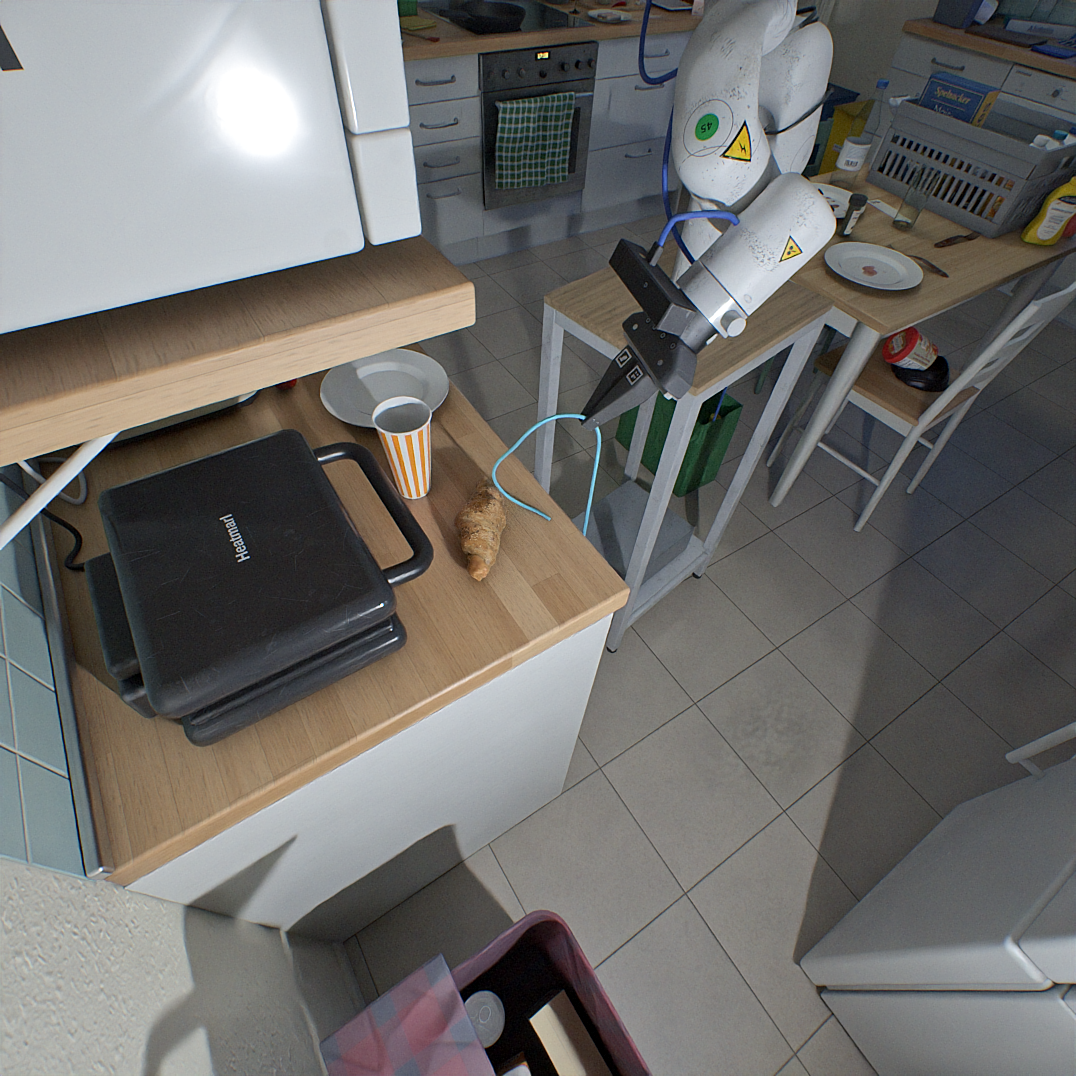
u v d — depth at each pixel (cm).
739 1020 117.9
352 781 65.3
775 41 54.7
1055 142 167.5
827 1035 117.1
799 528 200.5
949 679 167.5
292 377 28.5
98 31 19.3
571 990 95.0
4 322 23.3
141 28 19.8
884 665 169.3
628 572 137.2
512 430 224.5
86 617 65.7
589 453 218.6
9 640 54.6
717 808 142.8
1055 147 167.3
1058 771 111.9
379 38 23.6
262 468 64.7
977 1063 84.3
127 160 21.9
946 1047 89.1
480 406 232.5
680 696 160.4
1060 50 260.4
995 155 167.0
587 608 69.6
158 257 24.6
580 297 108.5
